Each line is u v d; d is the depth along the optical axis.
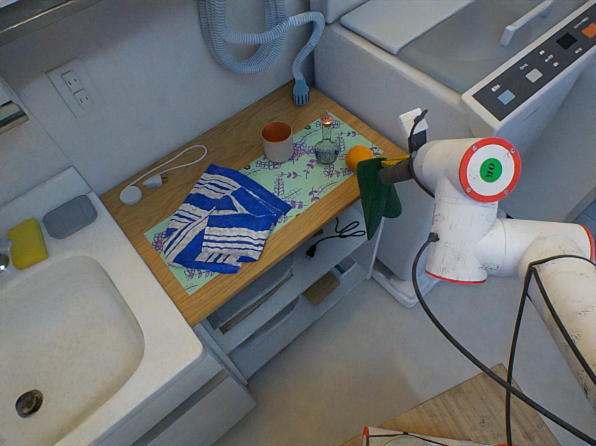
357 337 1.593
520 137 1.128
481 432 0.754
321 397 1.484
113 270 0.873
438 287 1.681
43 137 0.852
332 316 1.646
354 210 1.413
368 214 0.928
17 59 0.734
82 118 0.887
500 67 0.867
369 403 1.462
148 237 0.960
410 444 0.537
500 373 0.806
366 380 1.505
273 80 1.199
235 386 1.088
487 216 0.501
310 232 0.937
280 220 0.959
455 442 0.596
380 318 1.627
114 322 0.961
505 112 0.823
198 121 1.111
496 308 1.616
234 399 1.167
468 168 0.479
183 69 0.974
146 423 0.835
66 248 0.912
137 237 0.963
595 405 0.336
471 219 0.500
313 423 1.439
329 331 1.614
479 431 0.755
